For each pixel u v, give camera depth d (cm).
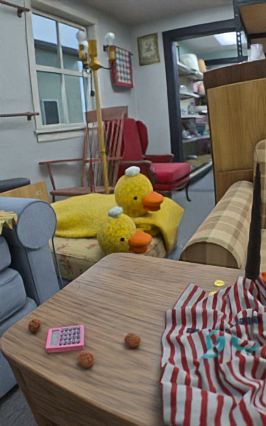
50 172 224.0
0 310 75.8
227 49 572.7
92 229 117.1
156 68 330.4
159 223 112.3
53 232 95.7
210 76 123.2
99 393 29.1
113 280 55.0
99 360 34.5
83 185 256.5
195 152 592.8
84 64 159.2
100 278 56.1
